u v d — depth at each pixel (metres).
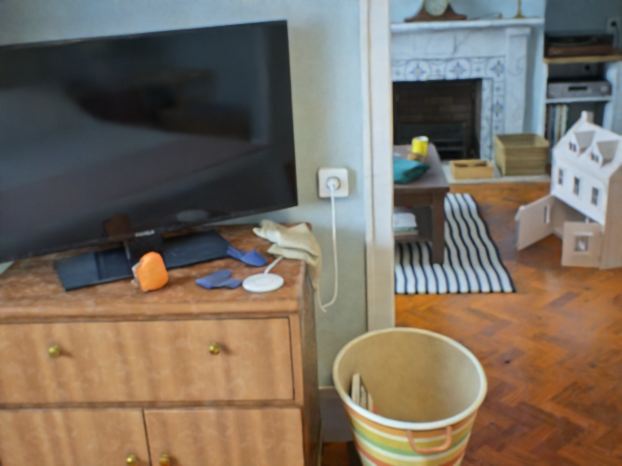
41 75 1.836
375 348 2.368
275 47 2.059
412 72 5.475
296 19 2.156
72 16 2.187
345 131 2.262
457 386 2.261
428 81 5.849
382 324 2.461
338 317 2.478
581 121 4.153
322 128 2.262
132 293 1.909
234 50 2.015
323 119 2.253
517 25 5.172
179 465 2.007
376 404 2.376
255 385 1.932
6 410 1.989
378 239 2.359
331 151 2.285
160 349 1.910
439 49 5.376
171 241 2.204
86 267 2.052
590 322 3.335
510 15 5.313
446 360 2.304
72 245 1.992
